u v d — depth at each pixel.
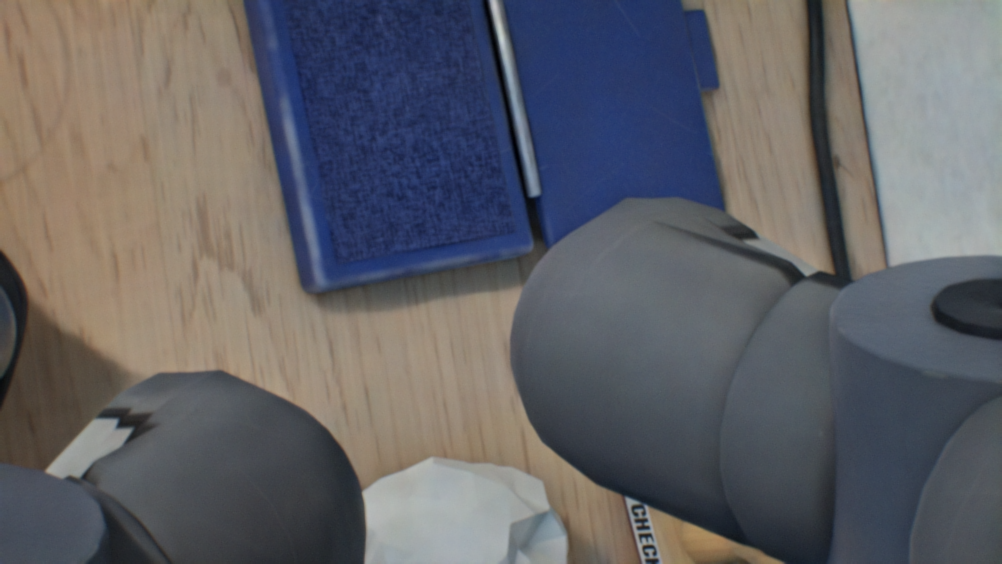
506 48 0.628
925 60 0.693
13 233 0.562
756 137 0.687
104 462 0.120
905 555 0.106
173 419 0.125
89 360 0.568
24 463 0.556
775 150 0.691
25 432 0.557
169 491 0.120
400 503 0.575
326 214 0.594
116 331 0.573
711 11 0.685
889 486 0.105
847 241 0.701
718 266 0.116
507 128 0.627
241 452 0.124
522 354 0.123
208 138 0.593
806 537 0.111
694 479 0.115
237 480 0.123
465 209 0.616
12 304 0.509
